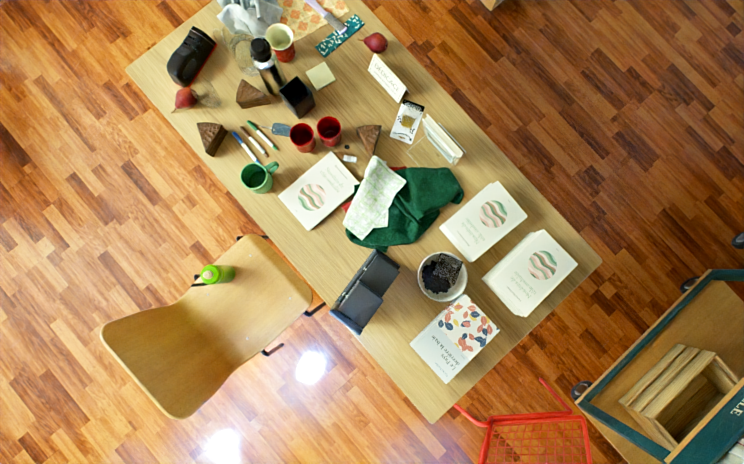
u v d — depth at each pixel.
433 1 2.217
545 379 2.014
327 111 1.358
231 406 1.962
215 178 2.080
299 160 1.337
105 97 2.111
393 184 1.306
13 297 1.990
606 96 2.184
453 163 1.310
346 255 1.308
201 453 1.935
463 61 2.184
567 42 2.211
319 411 1.970
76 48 2.135
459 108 1.371
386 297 1.297
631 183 2.135
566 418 1.560
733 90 2.207
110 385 1.958
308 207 1.301
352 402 1.978
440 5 2.215
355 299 1.084
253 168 1.283
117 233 2.037
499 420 1.559
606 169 2.140
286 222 1.314
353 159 1.330
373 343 1.280
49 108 2.096
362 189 1.282
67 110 2.098
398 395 1.988
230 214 2.062
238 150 1.336
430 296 1.271
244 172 1.256
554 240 1.228
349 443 1.958
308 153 1.341
